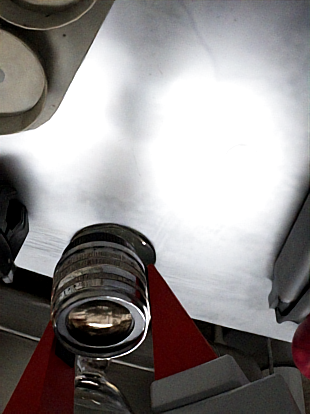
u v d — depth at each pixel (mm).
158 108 221
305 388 2491
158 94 215
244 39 182
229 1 170
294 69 186
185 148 237
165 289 155
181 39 190
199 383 103
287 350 2103
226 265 306
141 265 182
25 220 298
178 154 241
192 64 198
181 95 212
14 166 274
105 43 200
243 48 185
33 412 137
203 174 248
